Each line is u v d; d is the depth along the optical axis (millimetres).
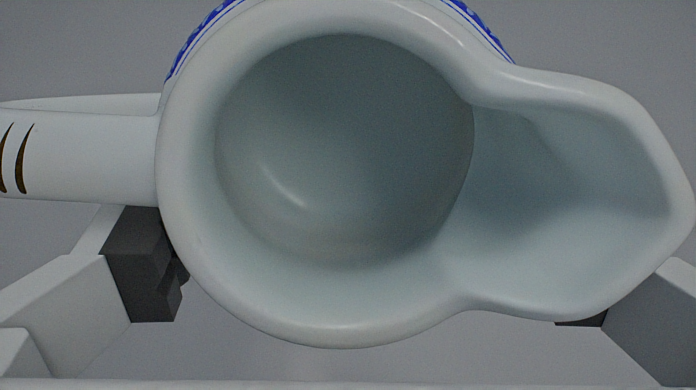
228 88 80
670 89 423
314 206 150
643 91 422
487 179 111
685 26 464
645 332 90
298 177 148
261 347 313
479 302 84
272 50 78
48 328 87
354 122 143
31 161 87
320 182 148
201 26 86
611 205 80
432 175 145
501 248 91
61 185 89
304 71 139
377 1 72
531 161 97
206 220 86
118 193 89
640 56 444
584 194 84
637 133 69
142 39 461
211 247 85
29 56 450
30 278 87
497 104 76
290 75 140
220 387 61
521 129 94
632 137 70
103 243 95
